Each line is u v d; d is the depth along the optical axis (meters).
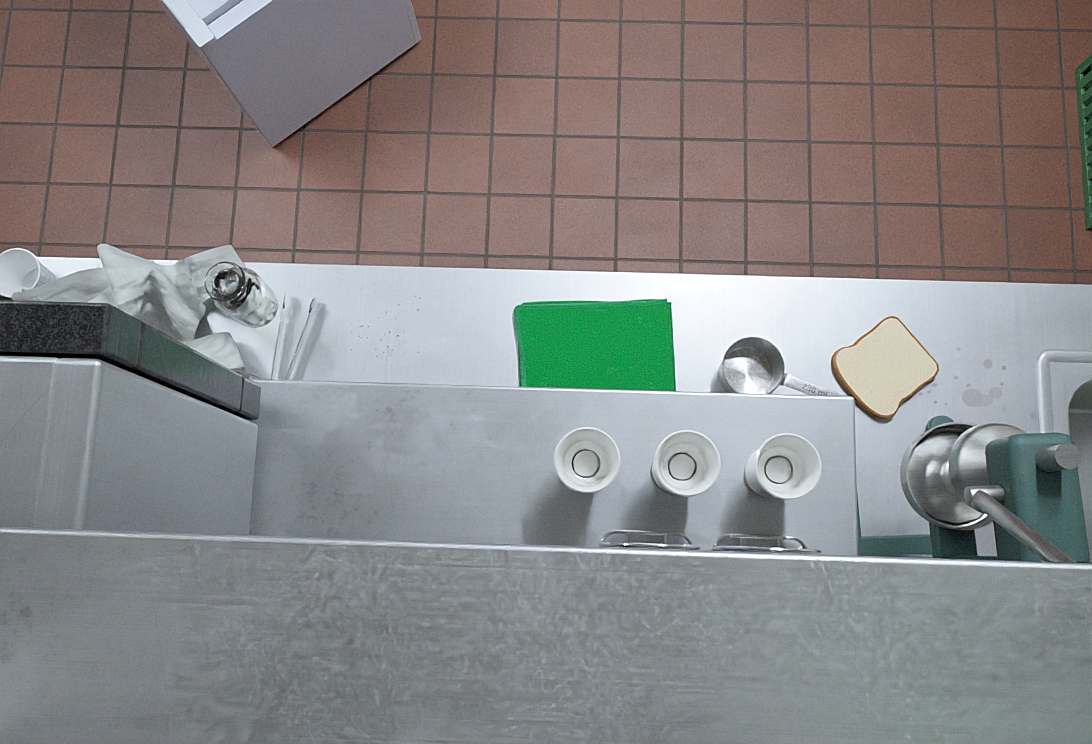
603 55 2.346
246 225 2.286
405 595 0.405
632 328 1.295
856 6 2.356
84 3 2.398
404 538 0.785
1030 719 0.392
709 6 2.363
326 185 2.300
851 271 2.238
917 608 0.400
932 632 0.398
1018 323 1.294
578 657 0.399
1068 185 2.266
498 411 0.802
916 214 2.260
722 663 0.398
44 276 1.284
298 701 0.398
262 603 0.406
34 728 0.398
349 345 1.307
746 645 0.399
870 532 1.249
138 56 2.369
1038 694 0.393
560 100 2.327
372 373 1.299
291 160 2.313
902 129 2.297
